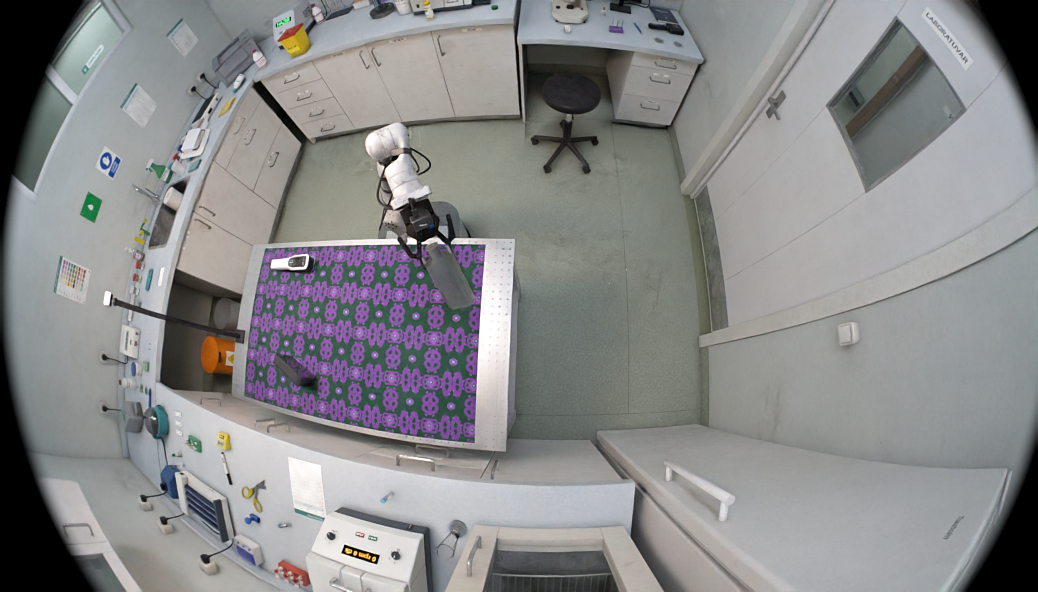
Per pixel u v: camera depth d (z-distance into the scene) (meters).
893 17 0.239
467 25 1.322
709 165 1.647
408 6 1.314
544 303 1.826
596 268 1.872
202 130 1.173
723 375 1.448
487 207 1.989
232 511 0.705
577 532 0.701
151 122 0.891
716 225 1.694
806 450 0.719
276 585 0.585
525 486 0.778
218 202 1.343
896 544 0.129
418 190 0.637
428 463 0.996
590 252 1.898
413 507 0.759
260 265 1.147
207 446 0.773
